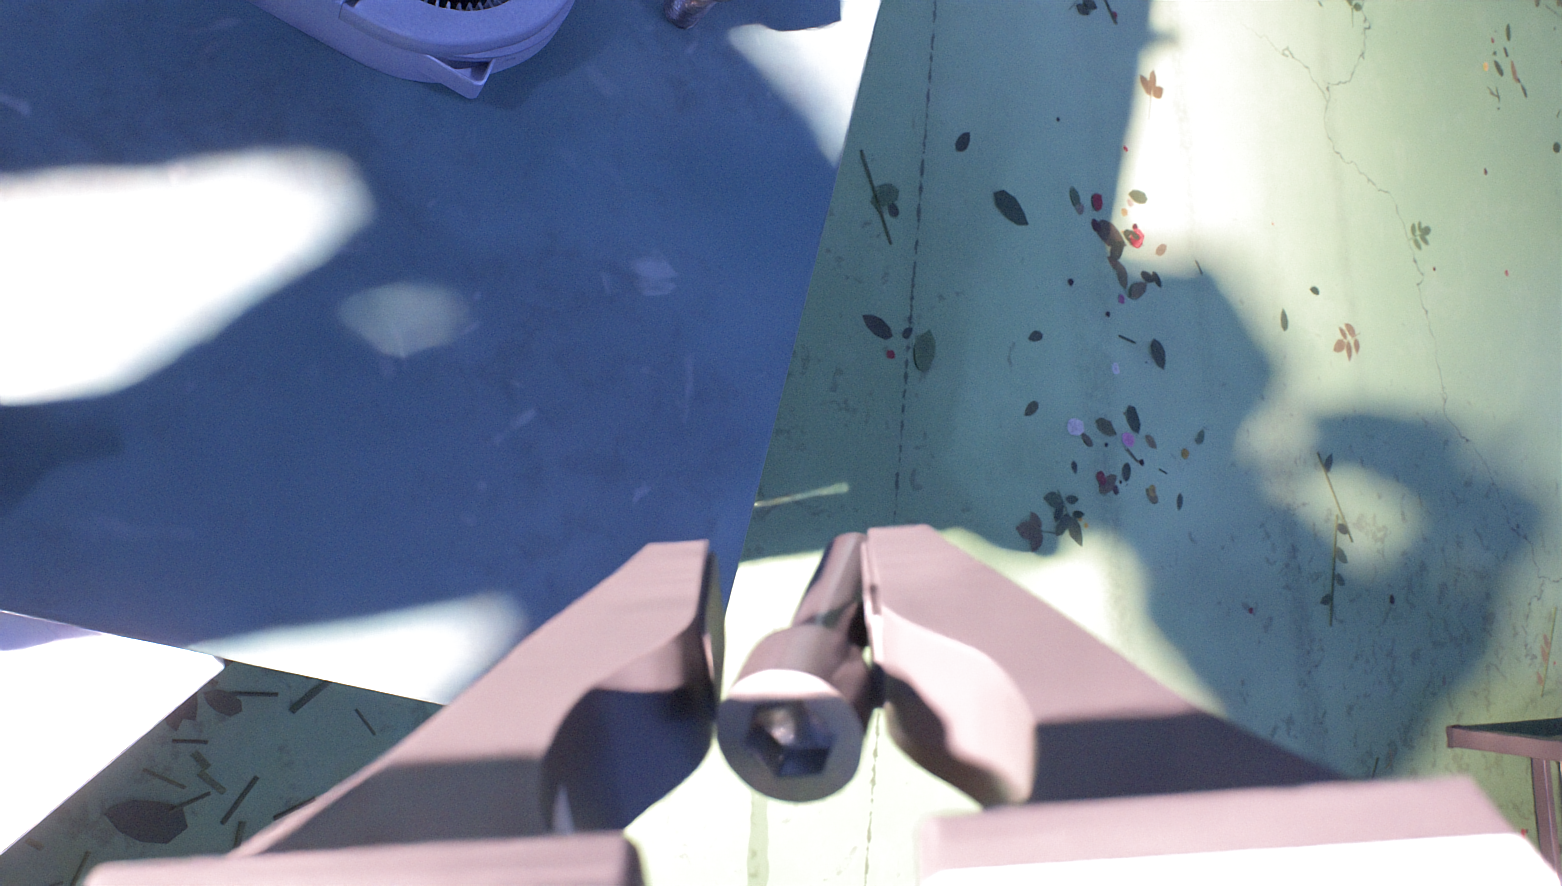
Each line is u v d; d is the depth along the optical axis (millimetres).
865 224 1530
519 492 438
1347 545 2061
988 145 1679
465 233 439
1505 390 2468
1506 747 2063
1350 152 2238
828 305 1478
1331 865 69
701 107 506
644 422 471
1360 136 2266
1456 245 2428
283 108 408
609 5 487
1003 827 75
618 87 484
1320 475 2042
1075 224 1763
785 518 1399
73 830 964
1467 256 2449
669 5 495
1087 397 1728
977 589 123
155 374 375
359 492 405
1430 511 2234
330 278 409
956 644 113
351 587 400
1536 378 2556
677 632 119
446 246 434
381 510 408
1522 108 2691
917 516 1515
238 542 382
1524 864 68
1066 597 1650
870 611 125
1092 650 110
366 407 410
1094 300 1765
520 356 445
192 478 377
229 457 383
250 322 392
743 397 499
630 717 117
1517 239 2590
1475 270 2461
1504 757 2272
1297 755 92
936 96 1633
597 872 74
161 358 376
